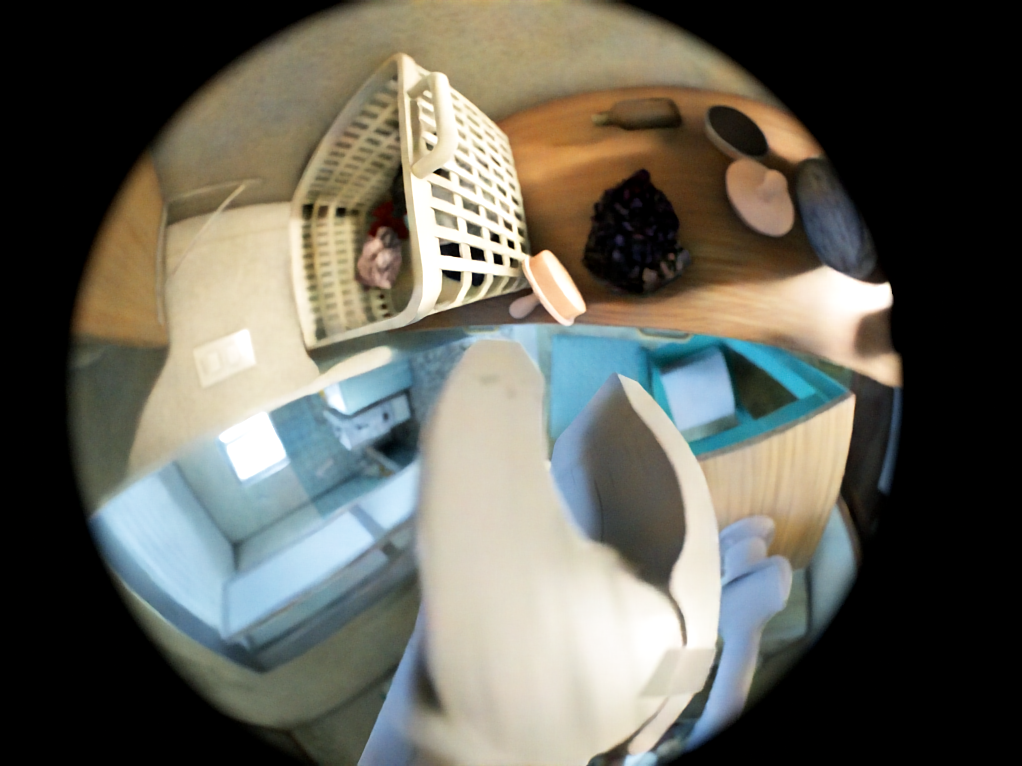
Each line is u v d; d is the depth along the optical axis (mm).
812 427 77
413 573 680
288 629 323
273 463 1576
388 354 546
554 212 225
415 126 86
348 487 2032
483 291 199
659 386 743
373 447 2409
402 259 398
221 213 158
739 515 157
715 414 551
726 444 177
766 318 119
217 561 663
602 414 87
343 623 434
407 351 590
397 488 957
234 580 361
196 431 205
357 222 402
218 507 1012
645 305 210
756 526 130
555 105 139
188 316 172
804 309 75
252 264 253
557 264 226
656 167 129
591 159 166
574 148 168
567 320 228
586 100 116
